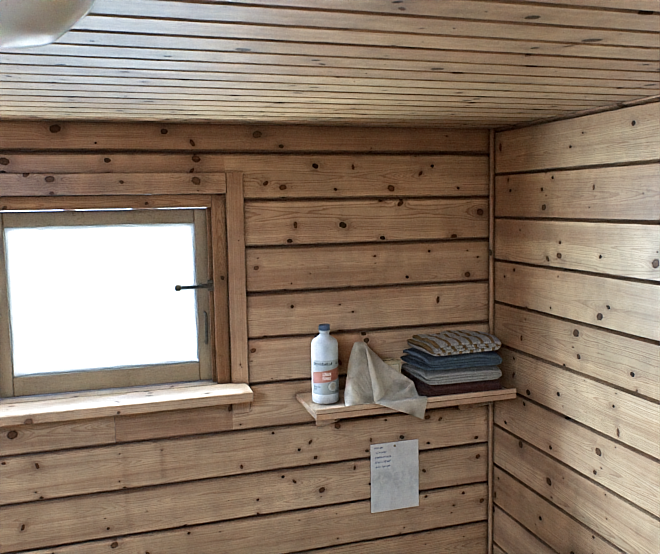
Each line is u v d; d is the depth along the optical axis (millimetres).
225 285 2118
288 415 2212
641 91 1567
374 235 2245
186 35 989
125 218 2062
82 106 1659
